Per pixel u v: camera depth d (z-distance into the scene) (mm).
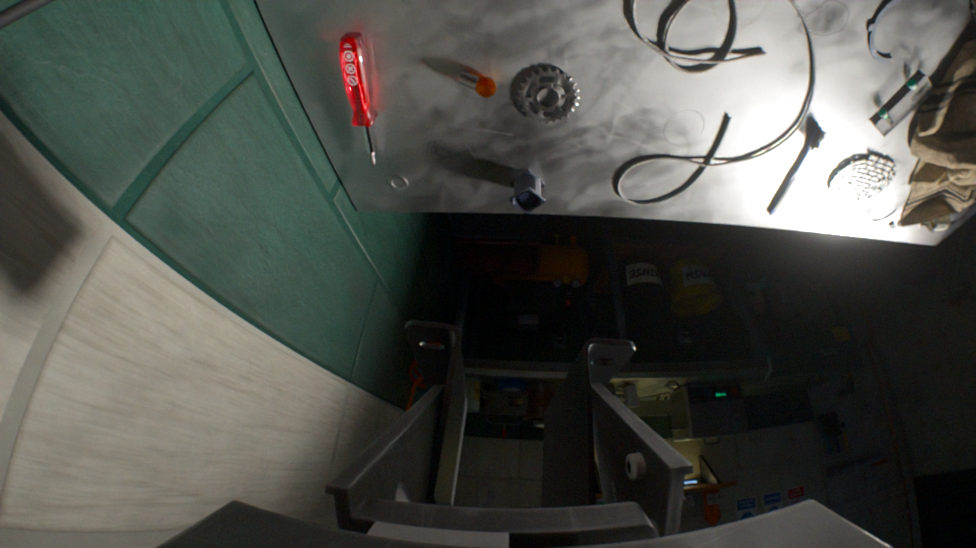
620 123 363
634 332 1973
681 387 1348
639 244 1648
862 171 330
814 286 2008
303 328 403
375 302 643
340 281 502
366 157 439
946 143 215
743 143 353
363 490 50
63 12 84
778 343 1308
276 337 350
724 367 1251
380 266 665
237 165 275
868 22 182
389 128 396
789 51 242
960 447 802
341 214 501
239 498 255
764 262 1603
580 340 1972
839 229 451
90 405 129
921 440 1104
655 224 1754
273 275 343
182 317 219
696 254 1648
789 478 1341
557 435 145
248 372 297
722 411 1235
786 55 246
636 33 269
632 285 1593
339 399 491
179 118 200
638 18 256
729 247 1597
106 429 137
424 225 983
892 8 158
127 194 164
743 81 286
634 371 1288
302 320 401
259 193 312
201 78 213
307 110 371
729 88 297
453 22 280
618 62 299
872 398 1462
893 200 362
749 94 296
